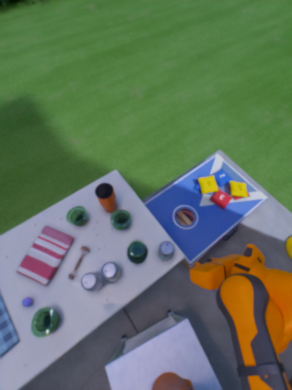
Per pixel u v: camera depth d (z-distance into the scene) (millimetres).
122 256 947
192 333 846
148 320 1456
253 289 378
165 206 1715
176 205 1720
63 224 1018
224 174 1832
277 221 1819
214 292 1545
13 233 994
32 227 1009
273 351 307
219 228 1627
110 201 934
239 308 367
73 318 828
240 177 1856
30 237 985
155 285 1566
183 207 1712
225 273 561
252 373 298
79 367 1328
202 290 1551
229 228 1627
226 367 1333
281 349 398
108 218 1035
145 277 905
